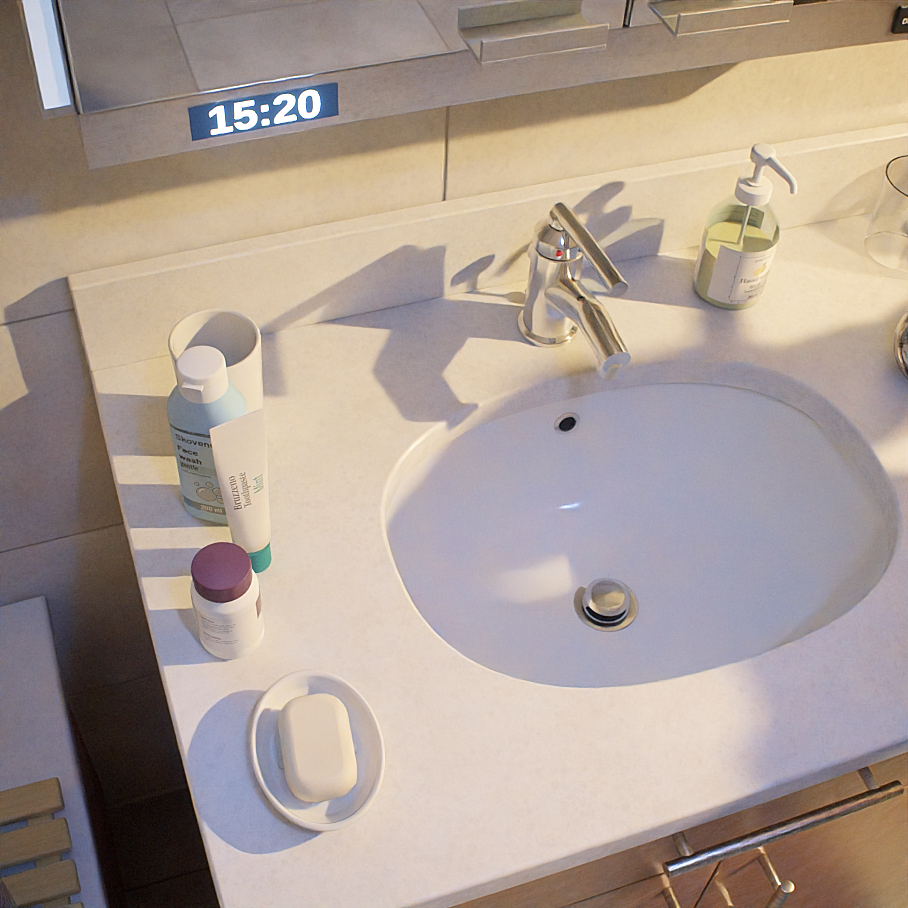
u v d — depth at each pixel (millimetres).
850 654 954
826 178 1233
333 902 817
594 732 904
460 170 1104
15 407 1136
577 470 1221
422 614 1138
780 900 1076
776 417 1182
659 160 1174
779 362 1150
